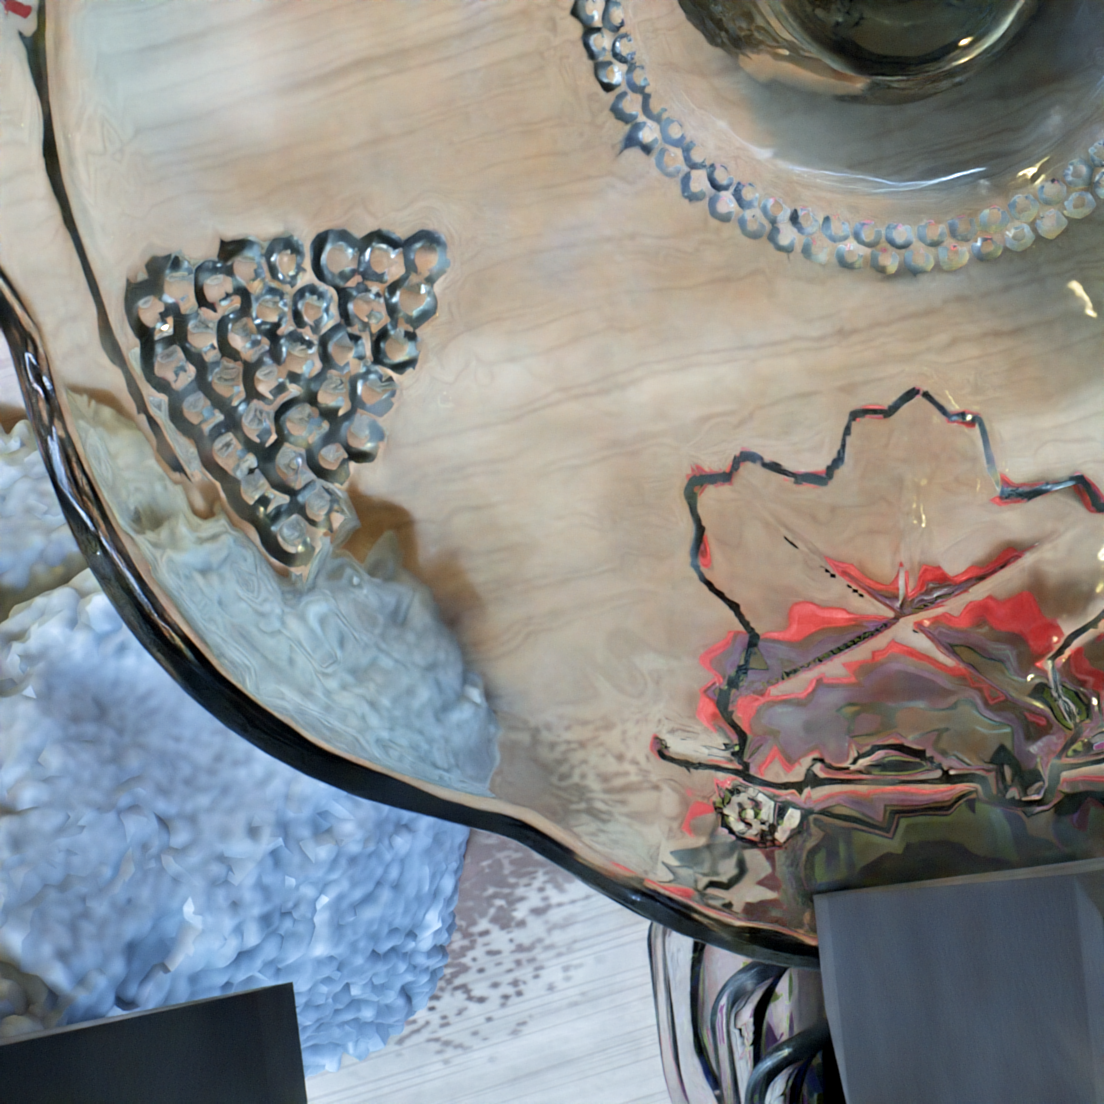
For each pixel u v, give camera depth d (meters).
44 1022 0.293
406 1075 0.428
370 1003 0.360
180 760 0.331
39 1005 0.295
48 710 0.320
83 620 0.330
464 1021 0.426
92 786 0.318
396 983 0.362
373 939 0.351
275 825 0.335
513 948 0.422
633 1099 0.435
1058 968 0.111
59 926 0.304
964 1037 0.129
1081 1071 0.109
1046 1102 0.115
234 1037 0.148
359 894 0.346
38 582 0.346
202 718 0.336
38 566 0.347
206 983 0.325
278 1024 0.161
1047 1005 0.113
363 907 0.348
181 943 0.321
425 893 0.362
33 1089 0.117
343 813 0.346
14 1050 0.115
